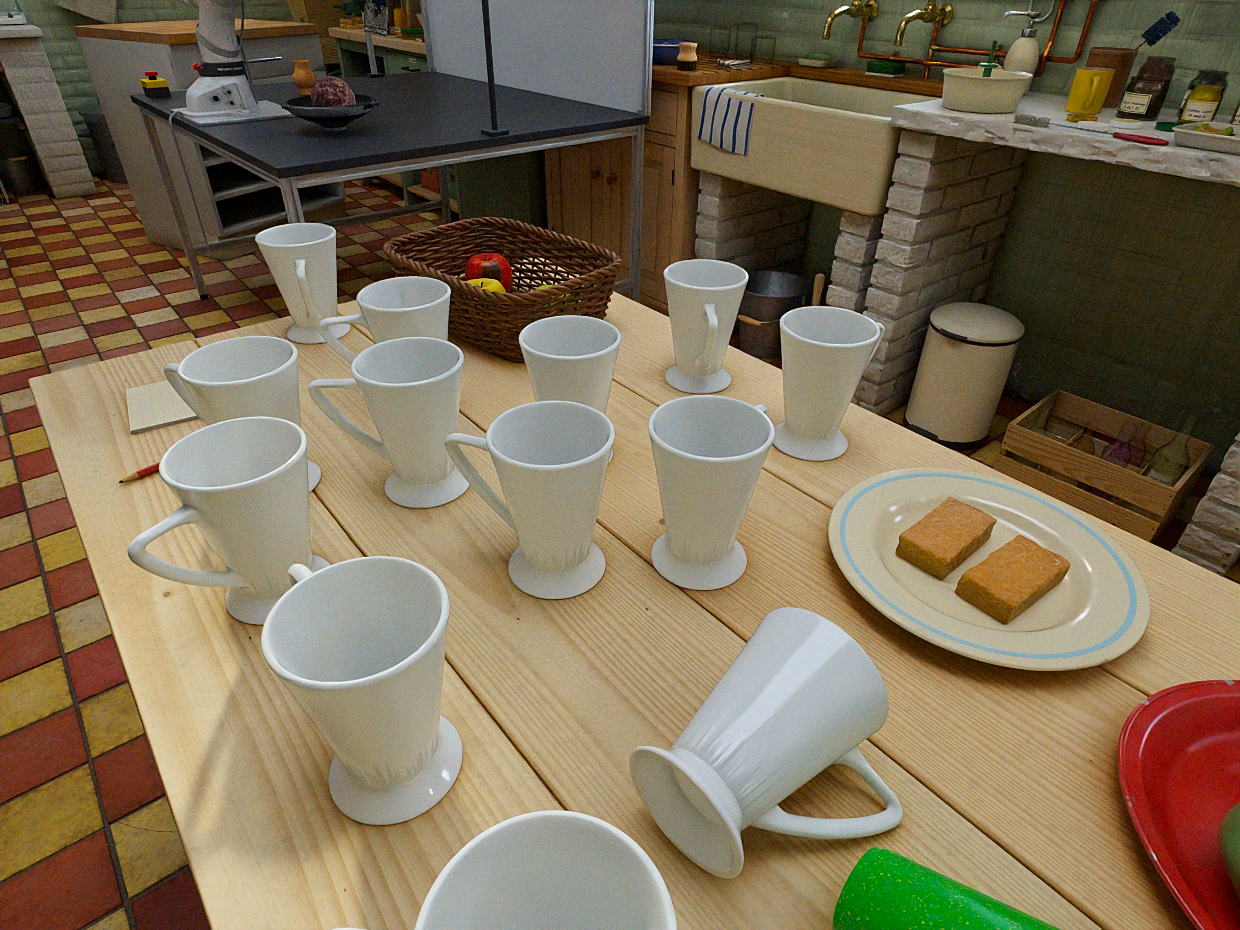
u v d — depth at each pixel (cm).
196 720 48.0
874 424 80.0
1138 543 64.0
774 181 224.4
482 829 42.2
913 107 184.1
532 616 56.0
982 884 40.1
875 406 228.2
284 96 267.6
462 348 94.3
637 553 62.4
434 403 61.3
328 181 187.1
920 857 41.2
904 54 235.8
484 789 44.3
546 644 53.7
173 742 46.6
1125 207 204.0
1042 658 50.4
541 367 64.8
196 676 50.9
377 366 65.2
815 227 284.8
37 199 429.8
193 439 52.5
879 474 68.1
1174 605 57.8
